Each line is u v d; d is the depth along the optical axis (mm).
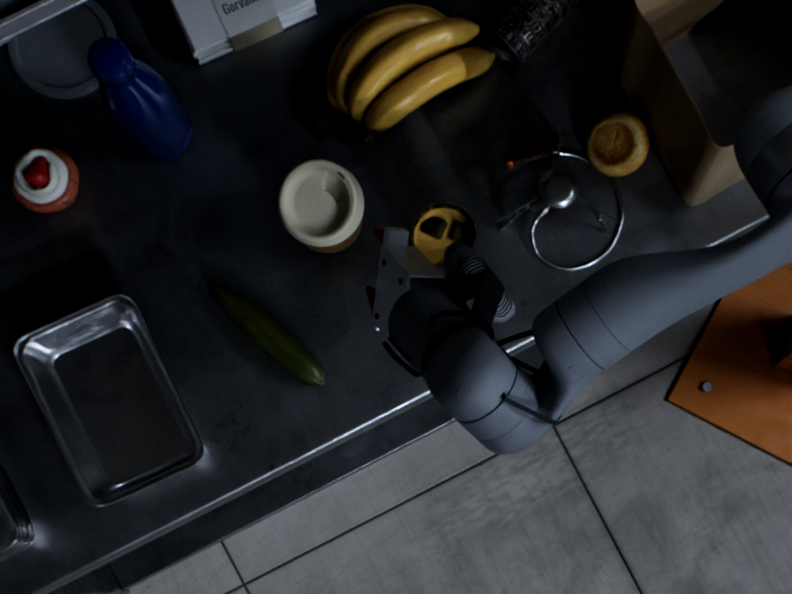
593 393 2721
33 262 1817
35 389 1765
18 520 1709
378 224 1821
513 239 1822
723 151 1589
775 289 2716
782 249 1207
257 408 1814
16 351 1764
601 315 1246
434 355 1336
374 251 1820
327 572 2707
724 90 1829
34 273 1817
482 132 1826
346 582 2707
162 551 2537
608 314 1244
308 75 1826
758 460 2719
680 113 1642
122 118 1660
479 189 1824
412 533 2711
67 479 1810
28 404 1812
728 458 2719
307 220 1708
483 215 1823
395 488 2713
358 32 1764
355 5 1829
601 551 2712
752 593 2712
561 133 1826
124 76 1572
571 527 2713
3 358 1813
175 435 1812
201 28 1782
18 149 1821
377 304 1521
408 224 1822
